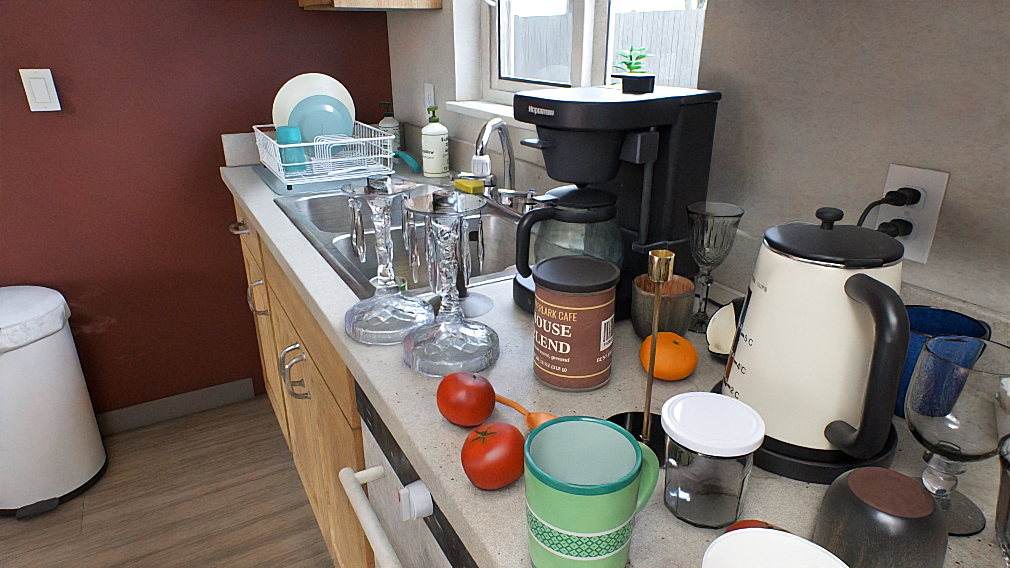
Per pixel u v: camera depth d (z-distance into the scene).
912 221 0.799
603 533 0.462
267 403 2.426
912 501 0.477
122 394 2.242
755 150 0.990
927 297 0.787
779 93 0.936
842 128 0.863
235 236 2.250
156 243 2.137
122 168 2.022
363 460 1.092
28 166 1.909
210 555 1.735
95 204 2.019
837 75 0.856
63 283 2.048
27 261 1.984
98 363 2.172
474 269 1.522
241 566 1.698
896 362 0.510
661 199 0.924
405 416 0.720
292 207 1.559
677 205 0.922
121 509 1.905
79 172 1.973
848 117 0.853
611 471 0.524
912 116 0.784
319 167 2.006
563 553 0.473
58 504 1.923
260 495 1.951
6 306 1.767
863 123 0.837
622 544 0.479
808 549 0.398
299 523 1.839
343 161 2.093
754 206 1.011
